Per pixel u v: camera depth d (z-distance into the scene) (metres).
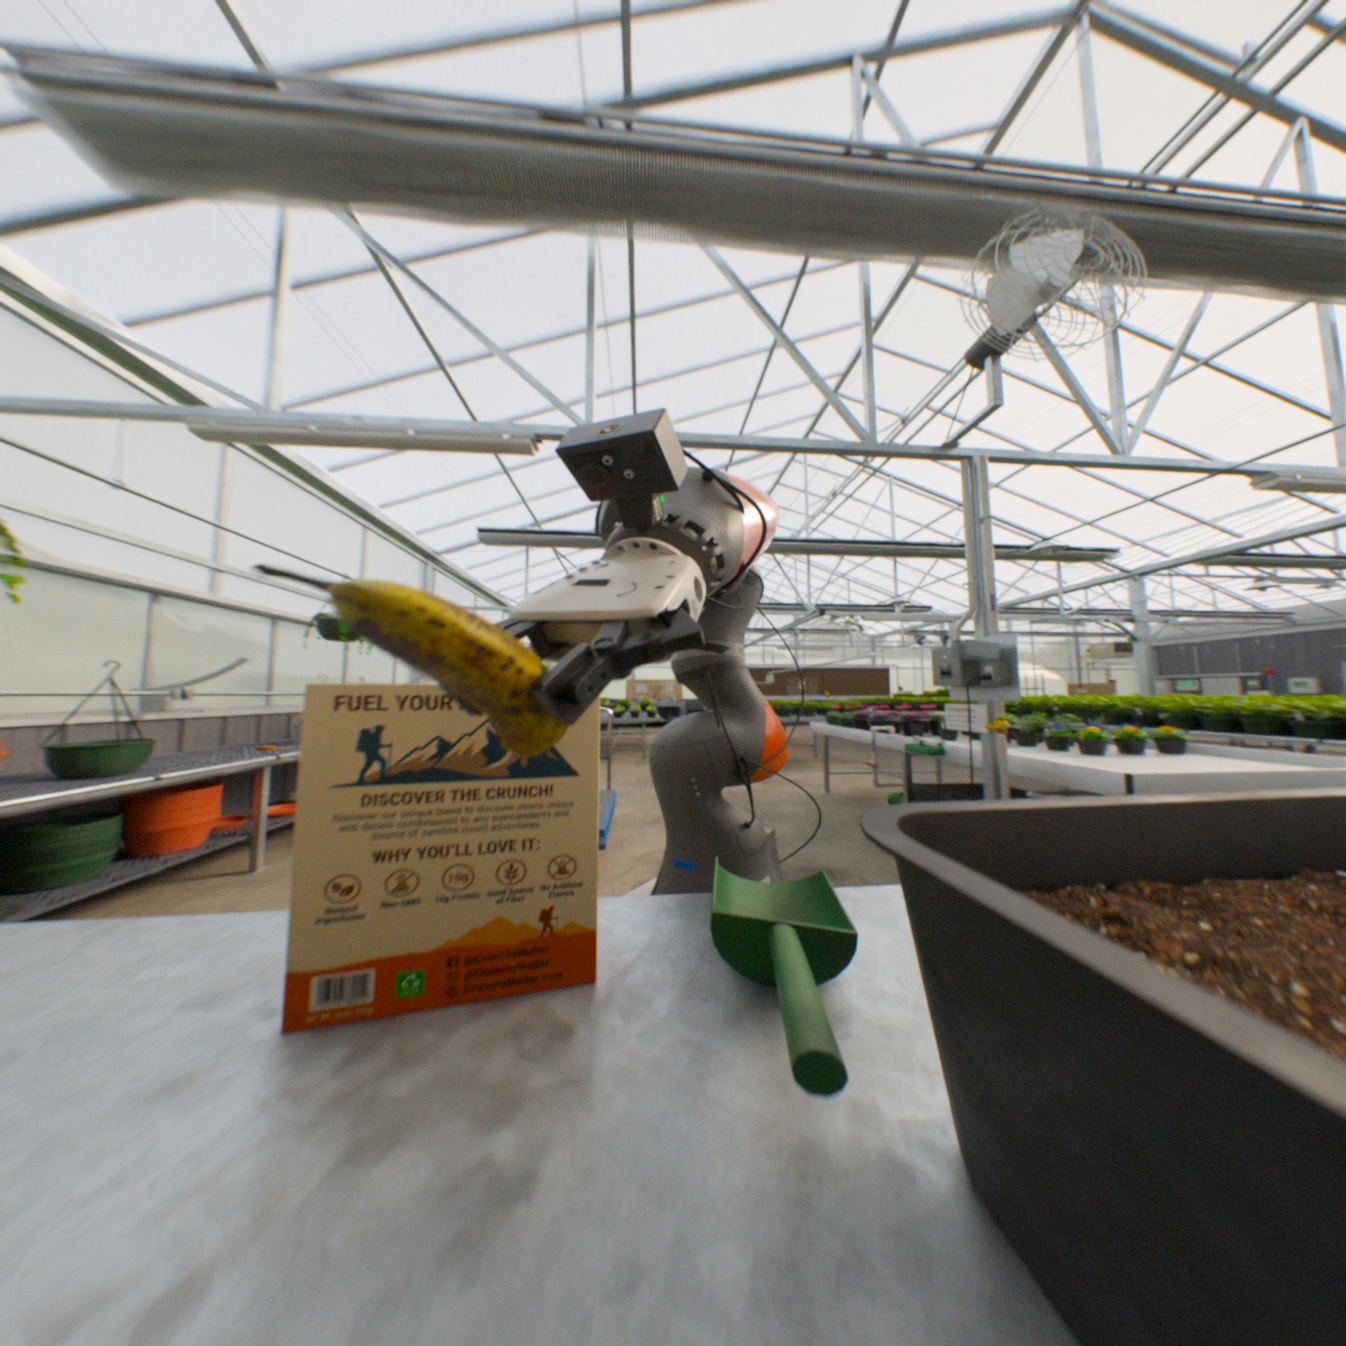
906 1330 0.142
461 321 1.589
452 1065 0.243
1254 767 1.630
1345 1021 0.140
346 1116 0.214
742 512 0.330
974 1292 0.150
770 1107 0.218
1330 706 2.756
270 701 2.868
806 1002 0.222
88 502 1.878
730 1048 0.254
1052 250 1.186
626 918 0.402
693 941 0.365
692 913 0.411
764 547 0.380
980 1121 0.169
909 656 12.082
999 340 1.434
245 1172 0.189
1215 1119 0.095
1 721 1.591
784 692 11.448
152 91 1.198
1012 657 1.524
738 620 0.711
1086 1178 0.127
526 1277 0.155
